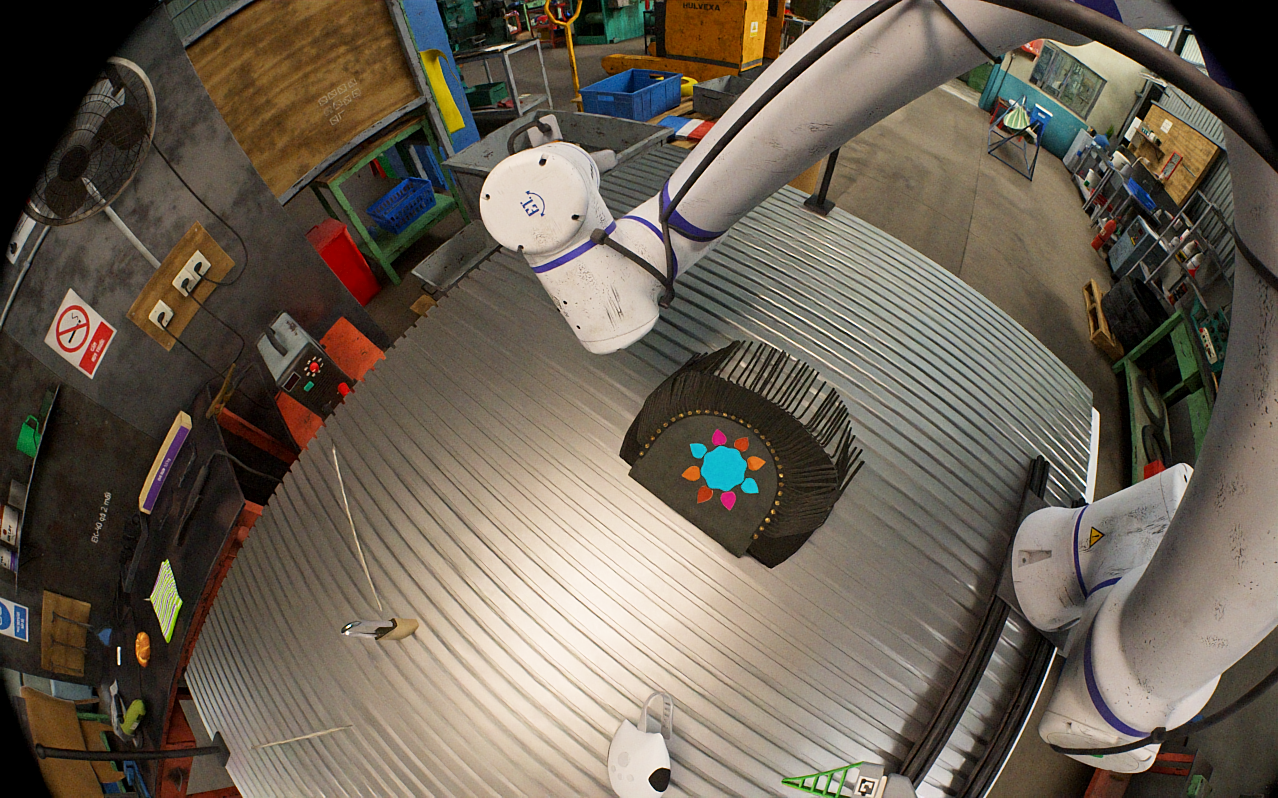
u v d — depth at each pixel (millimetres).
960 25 81
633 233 377
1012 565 447
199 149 335
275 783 360
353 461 573
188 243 479
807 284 676
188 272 517
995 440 558
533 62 3694
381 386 625
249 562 509
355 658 471
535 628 482
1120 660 155
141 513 562
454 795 395
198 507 580
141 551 534
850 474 546
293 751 394
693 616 485
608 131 1592
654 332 651
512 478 567
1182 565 92
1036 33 58
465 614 488
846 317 645
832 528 518
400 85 1048
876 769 263
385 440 585
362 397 619
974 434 561
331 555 516
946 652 447
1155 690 112
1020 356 624
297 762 385
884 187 2142
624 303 387
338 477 569
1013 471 538
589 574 518
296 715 417
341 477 577
